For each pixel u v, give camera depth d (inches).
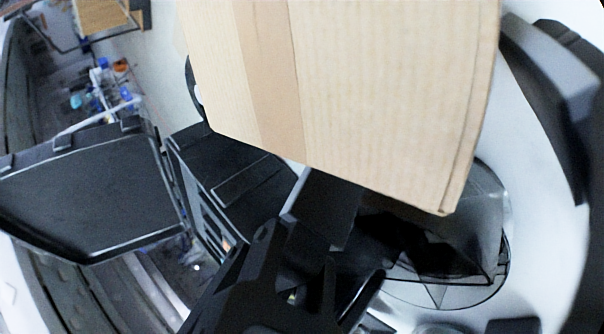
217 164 9.12
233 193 8.43
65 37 329.11
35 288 76.45
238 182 8.75
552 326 3.78
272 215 8.63
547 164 3.26
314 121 2.20
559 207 3.26
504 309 5.32
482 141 4.26
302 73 1.99
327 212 2.62
